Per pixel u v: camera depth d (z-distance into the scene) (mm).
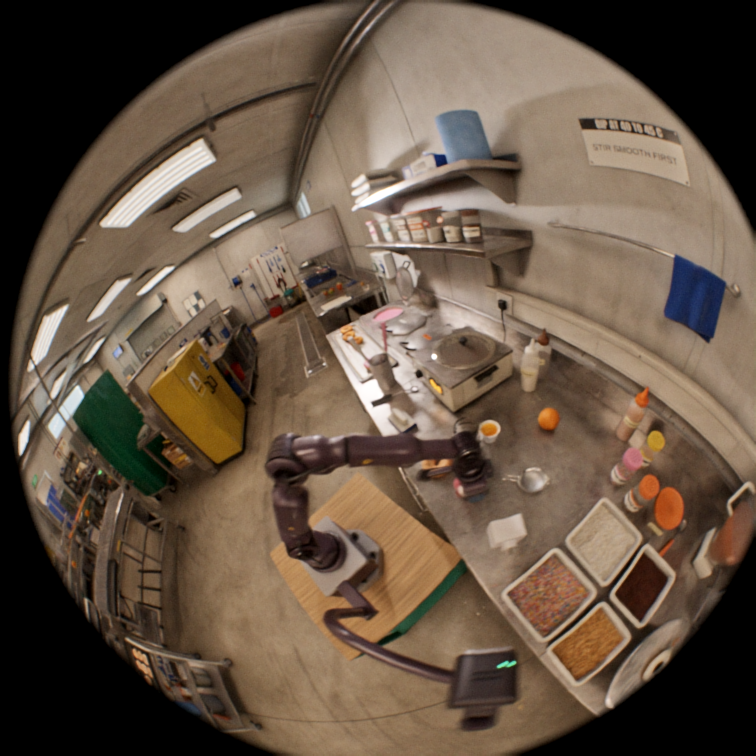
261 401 3003
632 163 173
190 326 2756
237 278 5235
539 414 725
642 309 397
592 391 691
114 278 1593
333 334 1632
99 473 1352
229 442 2135
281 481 312
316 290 3369
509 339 1028
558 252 580
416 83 431
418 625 870
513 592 358
